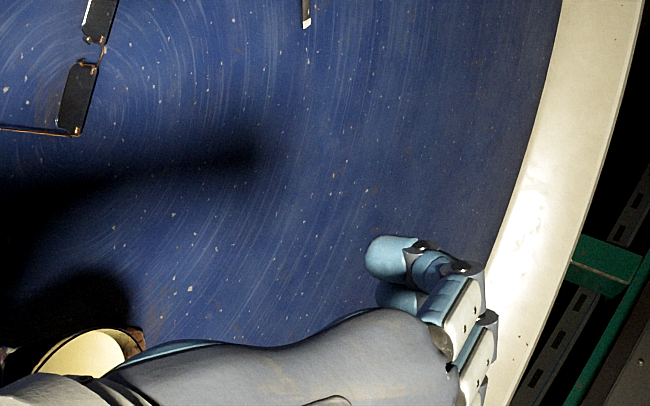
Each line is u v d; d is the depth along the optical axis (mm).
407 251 287
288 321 1138
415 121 1235
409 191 1286
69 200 781
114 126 796
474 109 1371
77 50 734
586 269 1921
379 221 1244
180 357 207
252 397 204
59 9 705
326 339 221
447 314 242
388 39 1113
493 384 1584
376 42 1093
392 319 227
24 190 736
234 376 204
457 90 1306
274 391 207
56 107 736
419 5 1145
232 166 949
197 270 958
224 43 877
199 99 874
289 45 960
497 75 1399
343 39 1036
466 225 1488
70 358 592
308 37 982
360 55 1074
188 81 854
